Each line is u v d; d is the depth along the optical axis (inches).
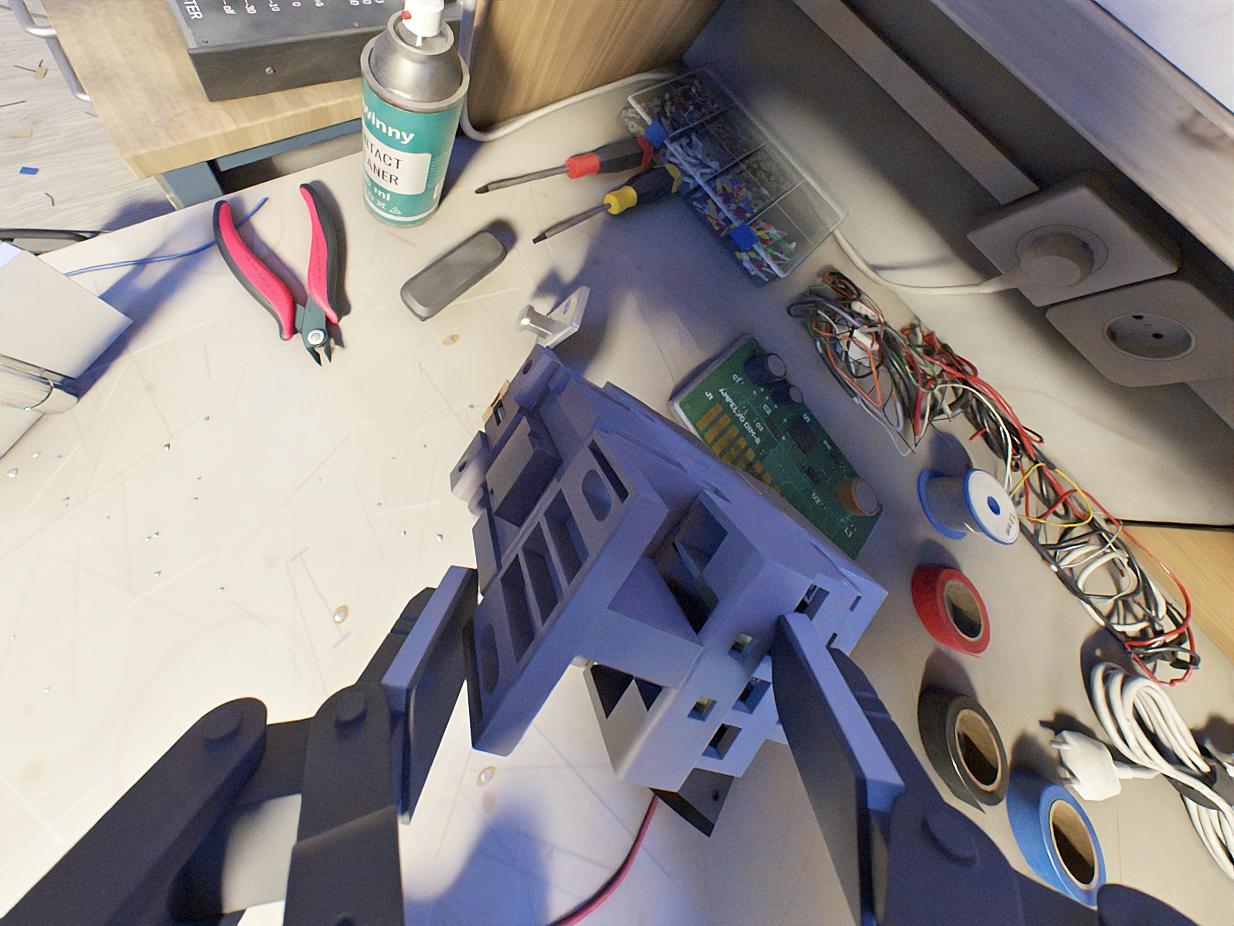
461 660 4.01
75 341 9.01
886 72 16.74
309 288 11.58
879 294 19.77
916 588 13.61
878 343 16.43
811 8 17.67
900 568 13.94
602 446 3.83
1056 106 4.59
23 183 38.28
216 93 13.22
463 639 3.92
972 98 15.75
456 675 3.89
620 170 17.13
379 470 10.62
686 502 4.47
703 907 9.02
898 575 13.81
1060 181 14.85
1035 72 4.59
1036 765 12.52
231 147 13.94
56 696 7.61
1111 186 14.04
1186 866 12.60
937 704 11.93
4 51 42.80
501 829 8.60
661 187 16.84
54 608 8.04
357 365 11.52
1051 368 17.27
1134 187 13.84
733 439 13.40
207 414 10.04
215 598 8.76
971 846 2.19
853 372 15.93
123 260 10.88
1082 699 13.93
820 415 15.65
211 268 11.44
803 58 19.21
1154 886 12.07
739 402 14.06
